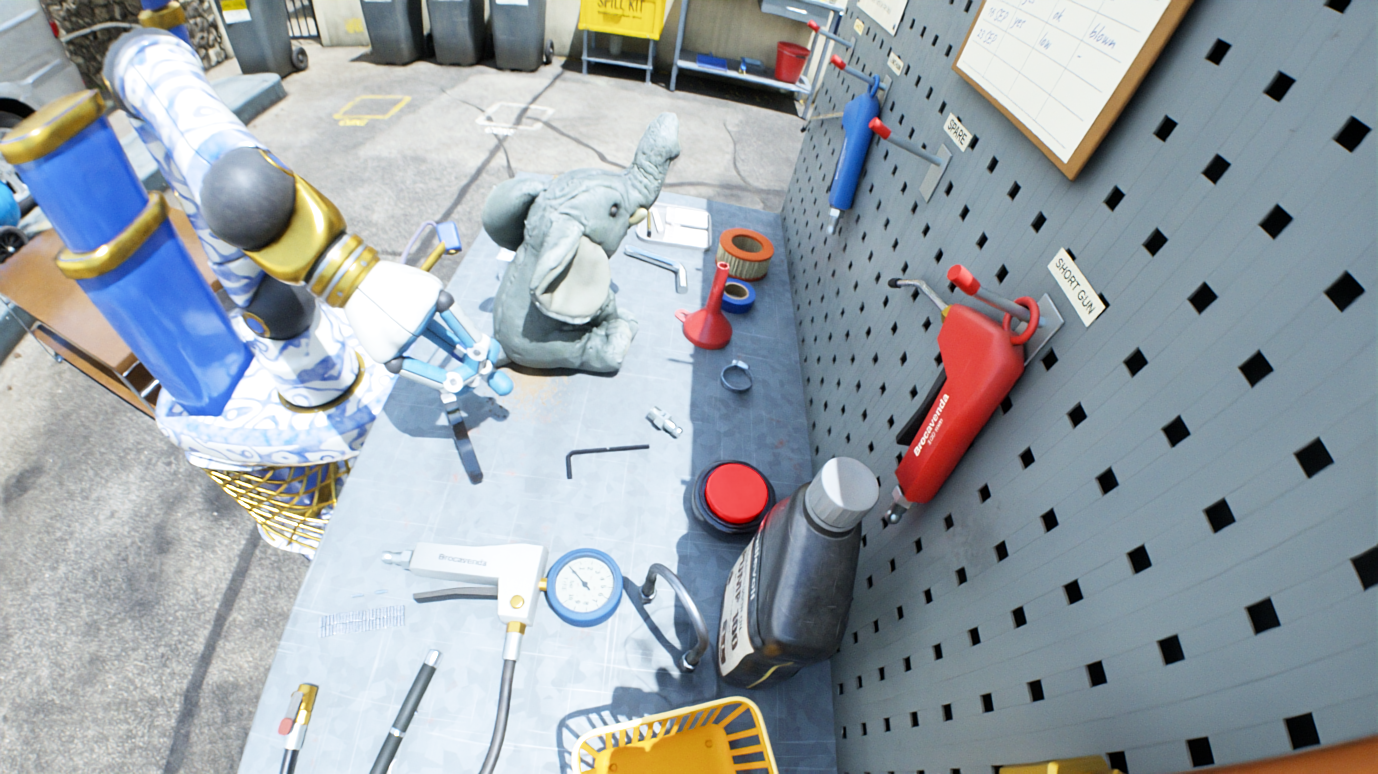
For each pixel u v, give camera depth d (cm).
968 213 31.0
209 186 25.1
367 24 291.2
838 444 50.5
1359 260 9.0
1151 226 17.0
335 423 71.4
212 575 110.9
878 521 40.0
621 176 47.7
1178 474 15.6
